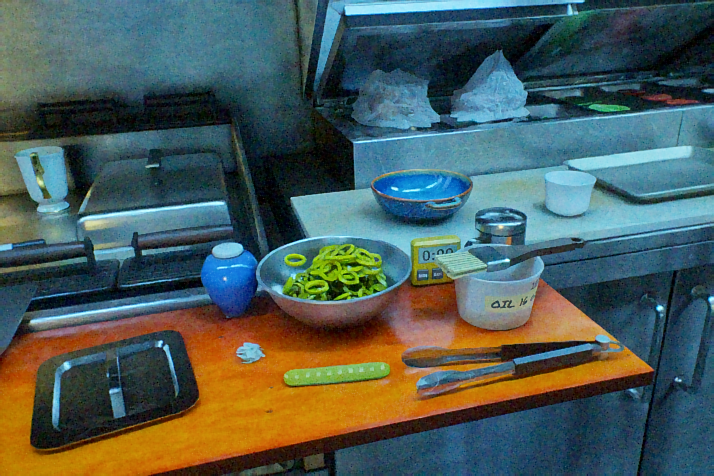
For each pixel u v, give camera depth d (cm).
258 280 74.0
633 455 123.7
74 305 82.8
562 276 99.0
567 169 128.9
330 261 75.6
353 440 59.8
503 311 73.7
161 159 131.4
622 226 99.1
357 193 119.3
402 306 81.9
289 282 75.1
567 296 104.0
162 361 71.5
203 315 81.7
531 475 118.3
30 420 63.0
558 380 65.8
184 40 141.7
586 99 156.9
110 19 136.4
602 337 68.9
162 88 144.4
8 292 80.5
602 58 158.8
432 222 103.4
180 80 144.7
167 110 146.4
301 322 79.0
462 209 108.8
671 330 113.2
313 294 71.3
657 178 120.6
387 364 67.2
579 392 65.2
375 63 137.5
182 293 84.8
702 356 111.3
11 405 65.4
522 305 74.0
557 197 101.7
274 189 141.6
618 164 129.1
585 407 115.1
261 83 149.5
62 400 65.5
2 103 137.0
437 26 119.9
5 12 130.8
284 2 144.0
